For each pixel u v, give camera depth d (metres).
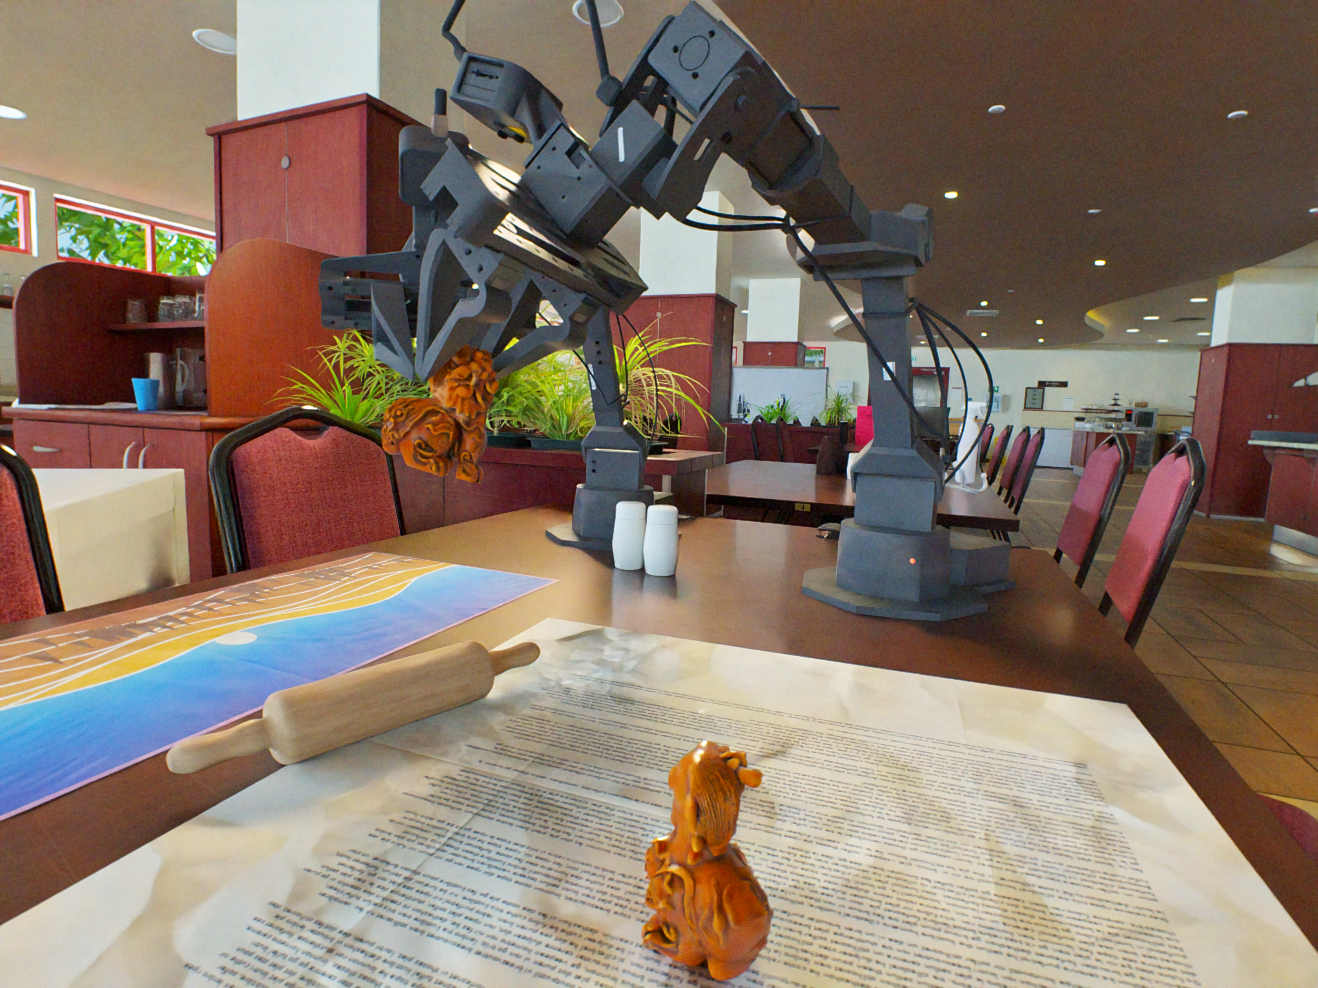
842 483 2.056
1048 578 0.894
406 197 0.455
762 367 8.284
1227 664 2.665
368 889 0.279
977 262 6.710
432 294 0.339
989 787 0.376
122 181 5.549
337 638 0.573
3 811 0.312
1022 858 0.314
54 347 2.147
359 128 2.107
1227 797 0.368
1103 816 0.349
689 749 0.410
